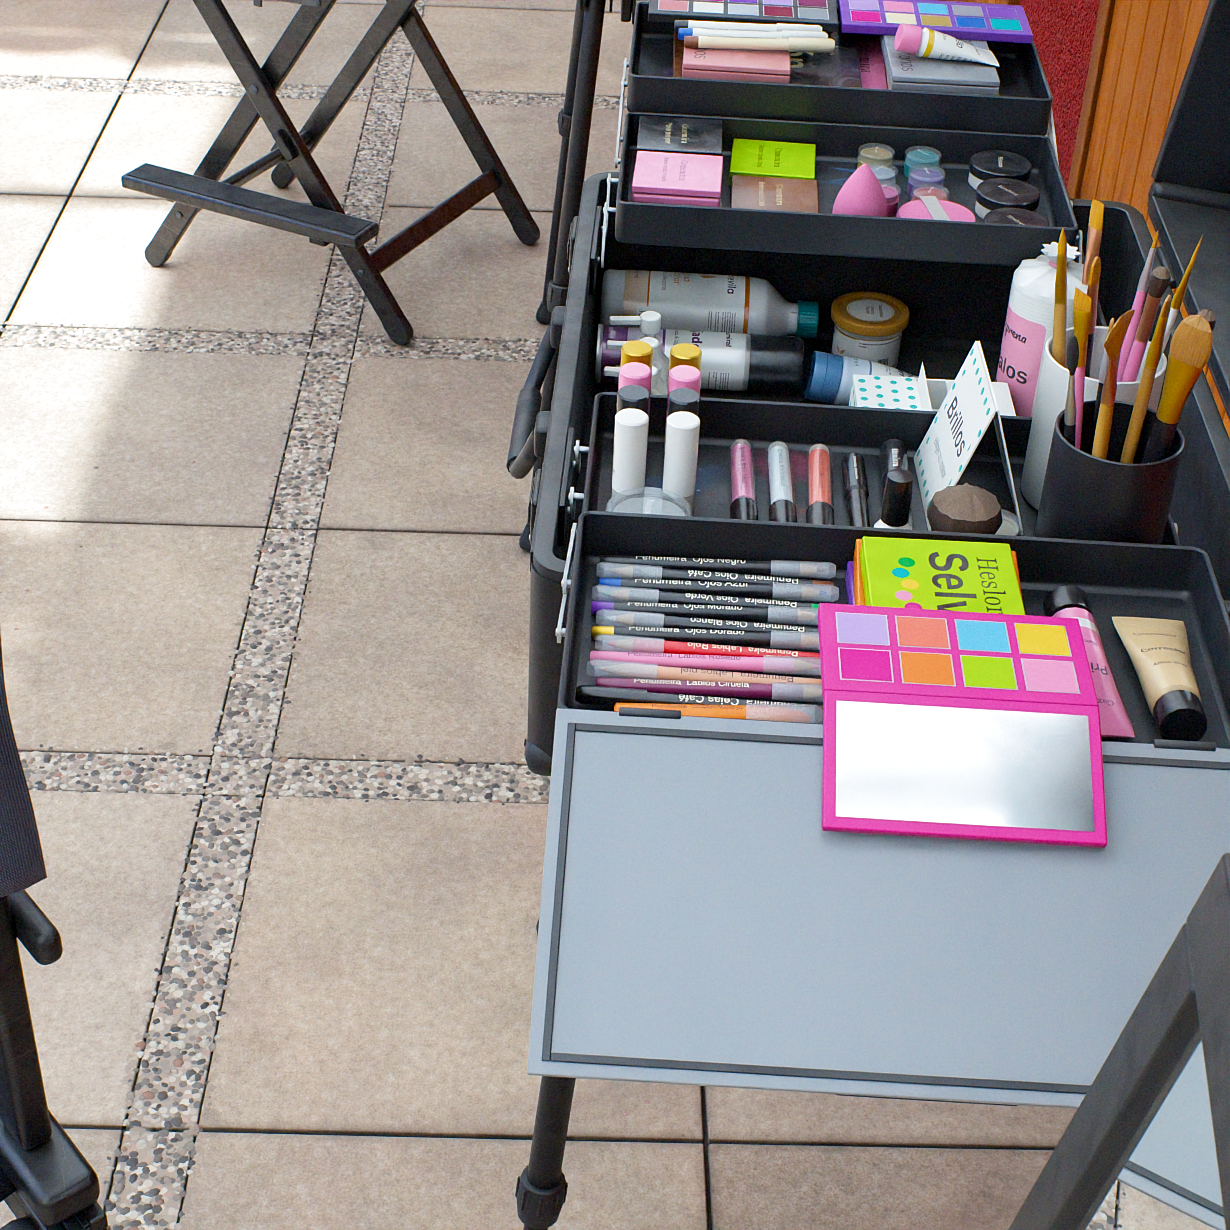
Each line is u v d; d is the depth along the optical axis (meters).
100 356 3.251
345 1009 2.143
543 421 1.392
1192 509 1.403
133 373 3.211
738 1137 2.027
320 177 3.225
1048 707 0.982
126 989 2.154
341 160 3.906
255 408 3.139
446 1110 2.039
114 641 2.645
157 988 2.163
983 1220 1.956
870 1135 2.035
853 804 0.956
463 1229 1.924
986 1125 2.051
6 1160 1.041
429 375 3.241
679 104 1.683
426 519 2.905
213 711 2.537
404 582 2.779
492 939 2.236
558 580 1.214
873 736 0.973
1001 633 1.028
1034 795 0.959
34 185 3.759
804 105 1.679
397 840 2.359
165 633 2.664
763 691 1.050
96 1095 2.036
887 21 1.749
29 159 3.852
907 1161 2.010
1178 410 1.120
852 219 1.537
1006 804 0.957
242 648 2.645
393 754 2.484
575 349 1.430
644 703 1.032
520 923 2.257
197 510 2.902
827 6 1.774
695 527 1.139
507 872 2.323
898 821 0.952
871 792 0.959
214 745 2.488
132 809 2.384
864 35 1.823
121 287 3.446
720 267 1.713
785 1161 2.005
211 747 2.481
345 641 2.665
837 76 1.699
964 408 1.247
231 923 2.241
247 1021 2.124
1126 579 1.146
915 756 0.968
